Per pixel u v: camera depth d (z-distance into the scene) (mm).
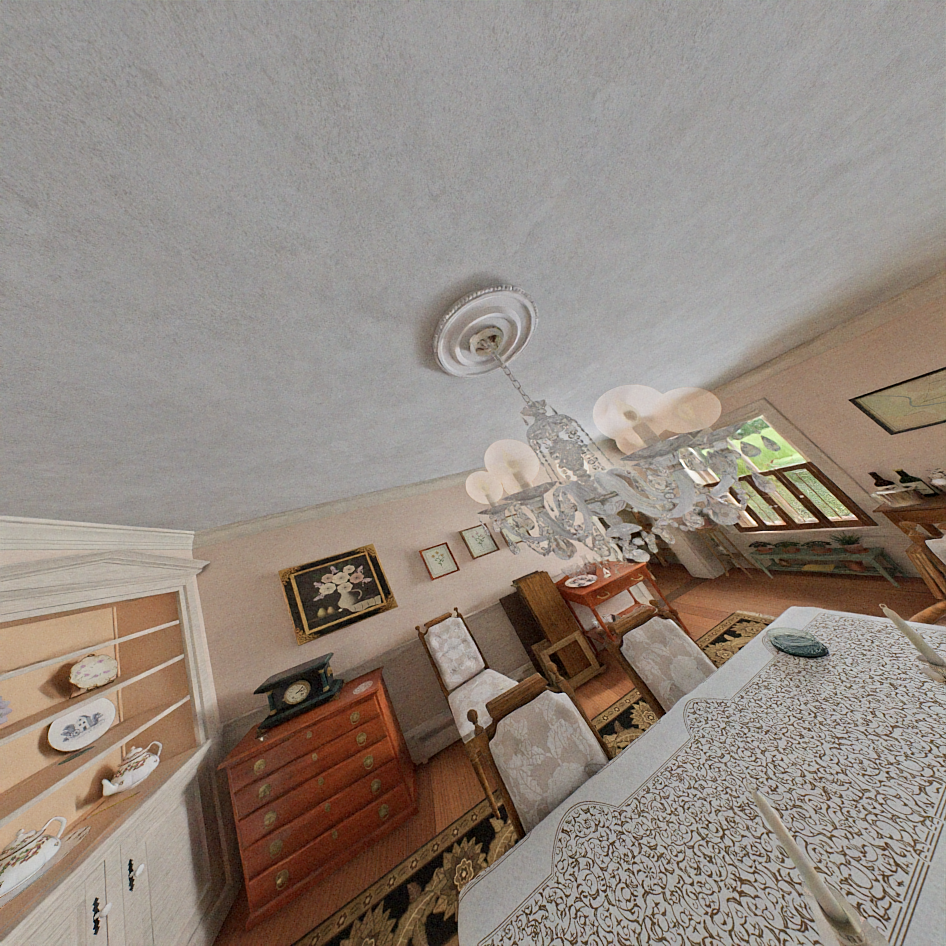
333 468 1482
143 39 259
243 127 325
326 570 1971
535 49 335
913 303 1528
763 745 659
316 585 1913
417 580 2107
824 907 311
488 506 2560
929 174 731
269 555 1938
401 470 1914
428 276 578
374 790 1308
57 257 383
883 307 1589
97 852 875
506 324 783
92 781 1160
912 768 537
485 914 519
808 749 622
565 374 1232
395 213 453
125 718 1343
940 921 376
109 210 356
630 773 689
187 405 723
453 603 2095
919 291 1484
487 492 680
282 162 361
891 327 1623
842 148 583
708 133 479
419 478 2306
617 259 688
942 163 708
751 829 523
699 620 2173
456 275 596
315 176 383
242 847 1157
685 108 435
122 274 422
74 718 1180
